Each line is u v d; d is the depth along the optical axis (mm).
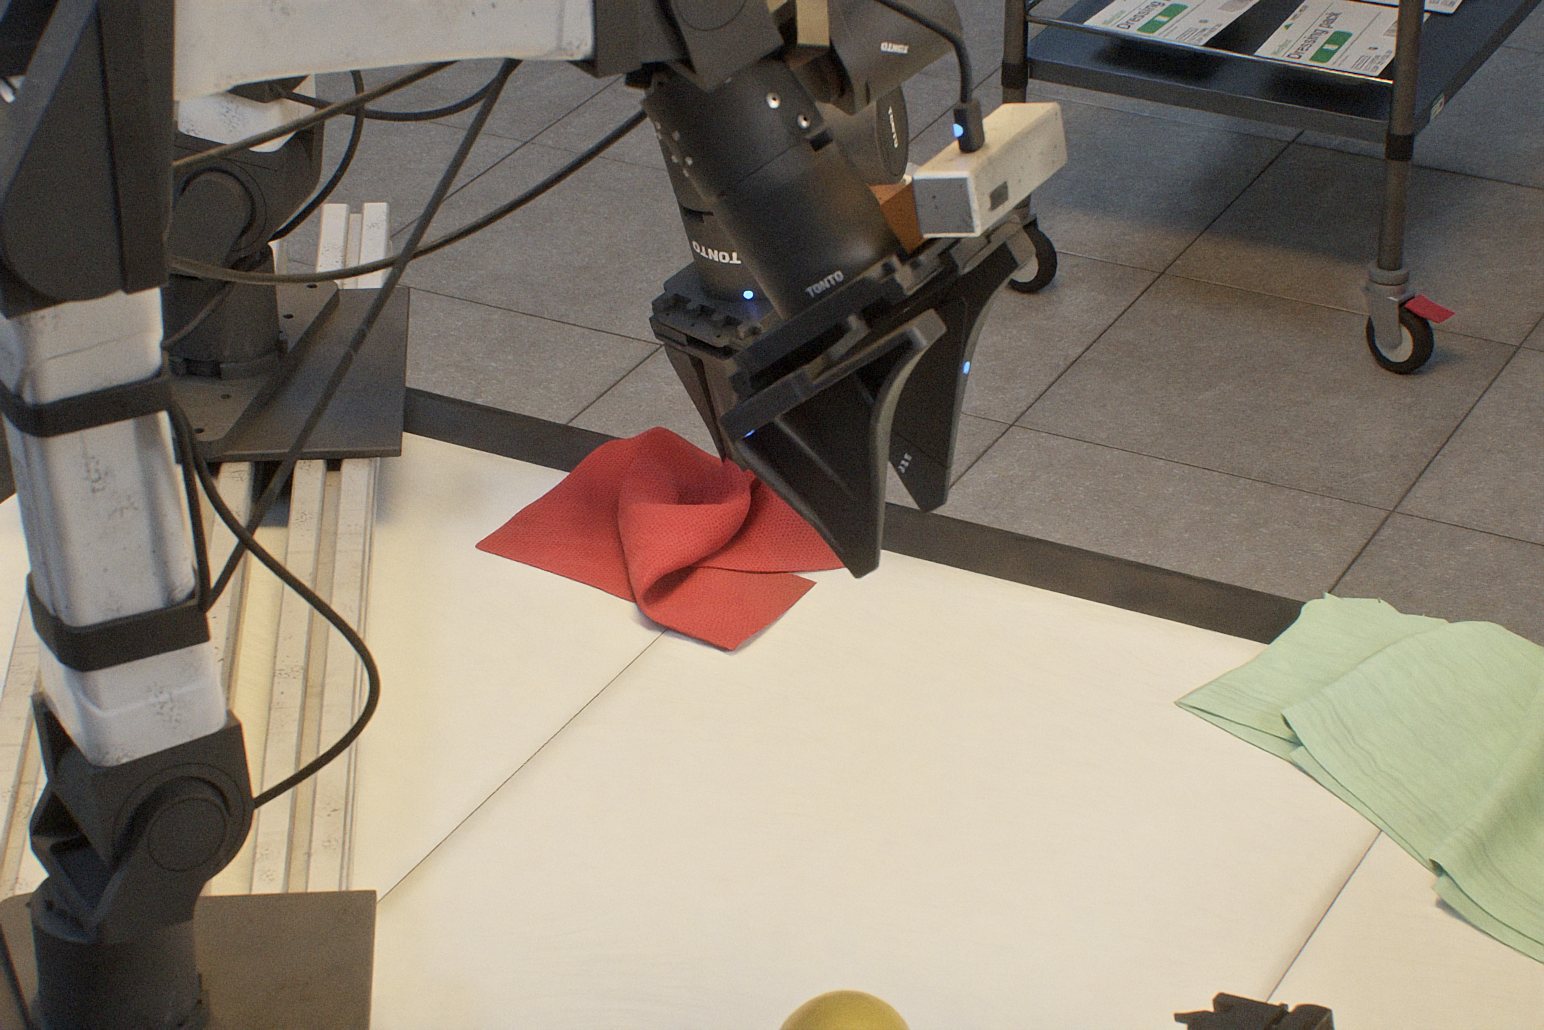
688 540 1928
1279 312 3960
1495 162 4299
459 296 4003
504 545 1972
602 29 1394
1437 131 4378
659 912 1681
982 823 1743
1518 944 1655
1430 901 1686
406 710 1831
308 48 1350
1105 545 3525
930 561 1958
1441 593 3444
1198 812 1750
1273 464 3664
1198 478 3640
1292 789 1767
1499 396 3788
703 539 1934
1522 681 1823
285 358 2043
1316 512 3579
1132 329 3926
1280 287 4013
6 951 1576
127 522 1397
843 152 1474
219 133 1945
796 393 1448
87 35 1282
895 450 1547
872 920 1675
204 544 1401
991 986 1631
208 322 2005
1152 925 1671
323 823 1672
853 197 1465
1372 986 1630
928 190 1403
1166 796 1762
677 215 4182
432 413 2107
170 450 1395
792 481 1487
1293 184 4248
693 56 1413
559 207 4203
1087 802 1758
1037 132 1447
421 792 1768
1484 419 3745
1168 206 4198
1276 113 3790
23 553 1969
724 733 1812
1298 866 1711
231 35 1328
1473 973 1639
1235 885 1698
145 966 1478
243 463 1970
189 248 1973
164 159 1316
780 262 1463
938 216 1406
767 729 1815
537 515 1998
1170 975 1638
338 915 1600
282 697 1766
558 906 1686
